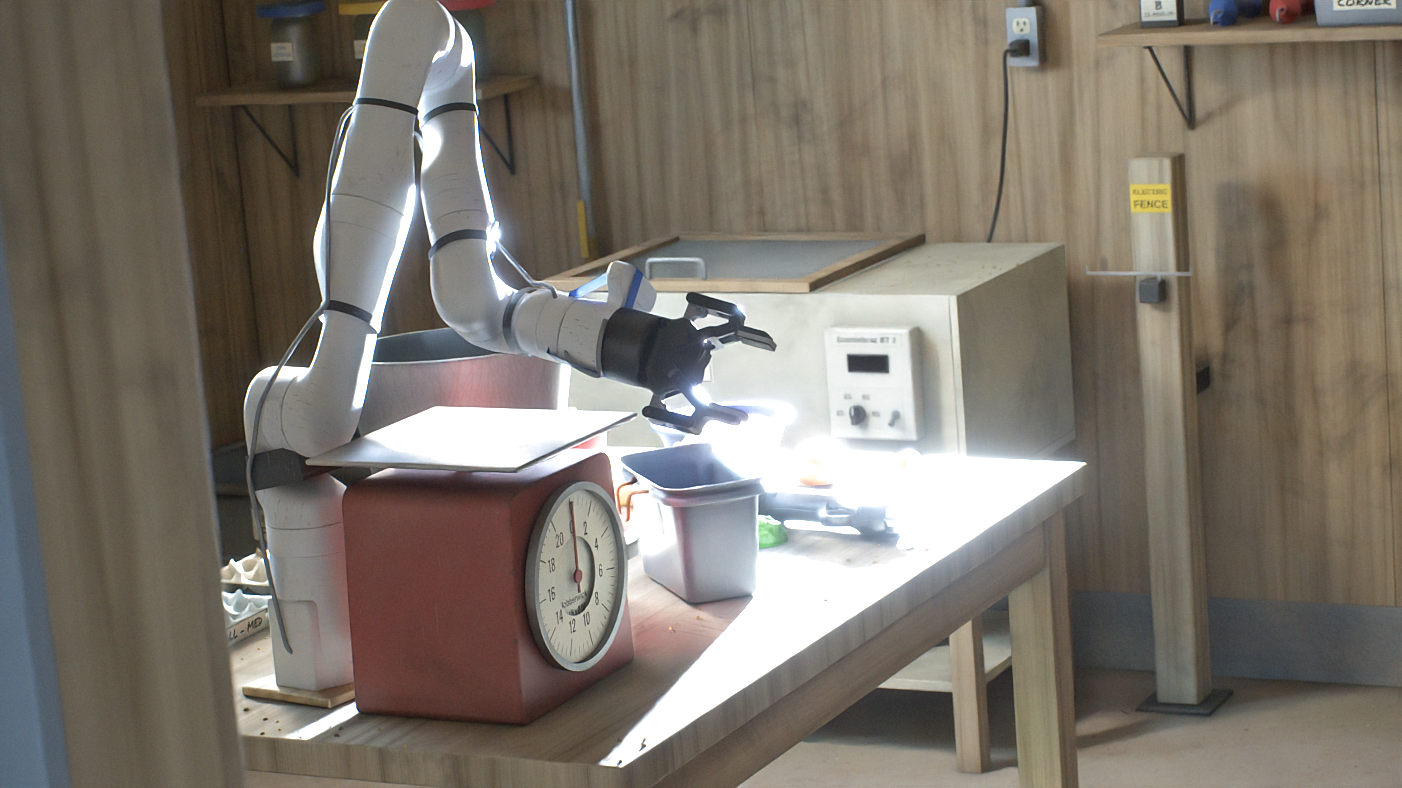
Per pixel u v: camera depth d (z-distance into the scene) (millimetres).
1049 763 4220
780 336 5613
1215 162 5883
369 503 3298
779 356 5622
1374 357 5826
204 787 1175
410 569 3286
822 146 6230
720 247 6079
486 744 3213
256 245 6873
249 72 6788
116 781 1130
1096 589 6167
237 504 6380
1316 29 5498
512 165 6537
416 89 3441
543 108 6489
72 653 1107
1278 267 5871
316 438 3347
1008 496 4046
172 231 1151
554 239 6541
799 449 4176
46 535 1093
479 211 3399
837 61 6178
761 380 5648
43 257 1089
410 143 3437
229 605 3757
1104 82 5946
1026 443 5739
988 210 6103
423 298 6712
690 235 6185
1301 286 5859
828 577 3734
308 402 3342
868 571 3746
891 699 6107
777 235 6102
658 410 3257
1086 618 6187
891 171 6176
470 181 3411
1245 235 5887
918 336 5485
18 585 1082
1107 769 5611
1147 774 5569
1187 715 5870
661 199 6412
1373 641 5938
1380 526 5887
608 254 6492
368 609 3317
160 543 1149
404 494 3283
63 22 1096
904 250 5920
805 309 5581
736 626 3562
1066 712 4228
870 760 5762
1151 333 5779
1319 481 5922
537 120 6501
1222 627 6065
